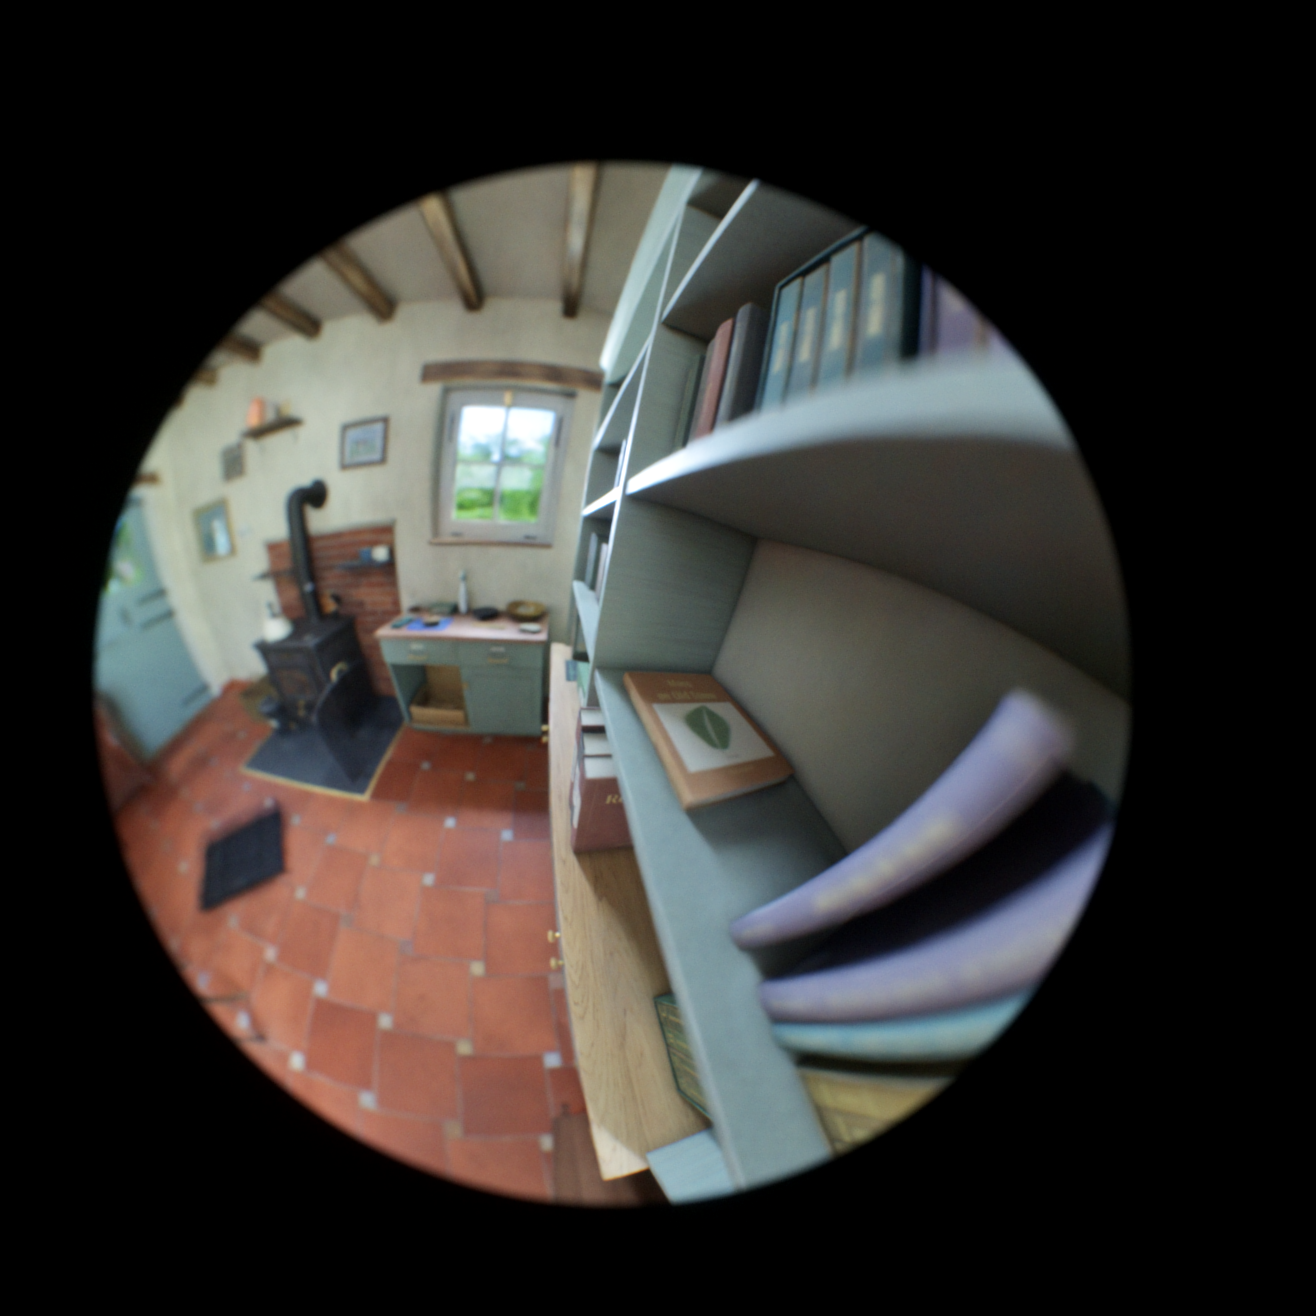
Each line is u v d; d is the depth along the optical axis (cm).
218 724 76.6
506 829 115.6
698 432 19.9
